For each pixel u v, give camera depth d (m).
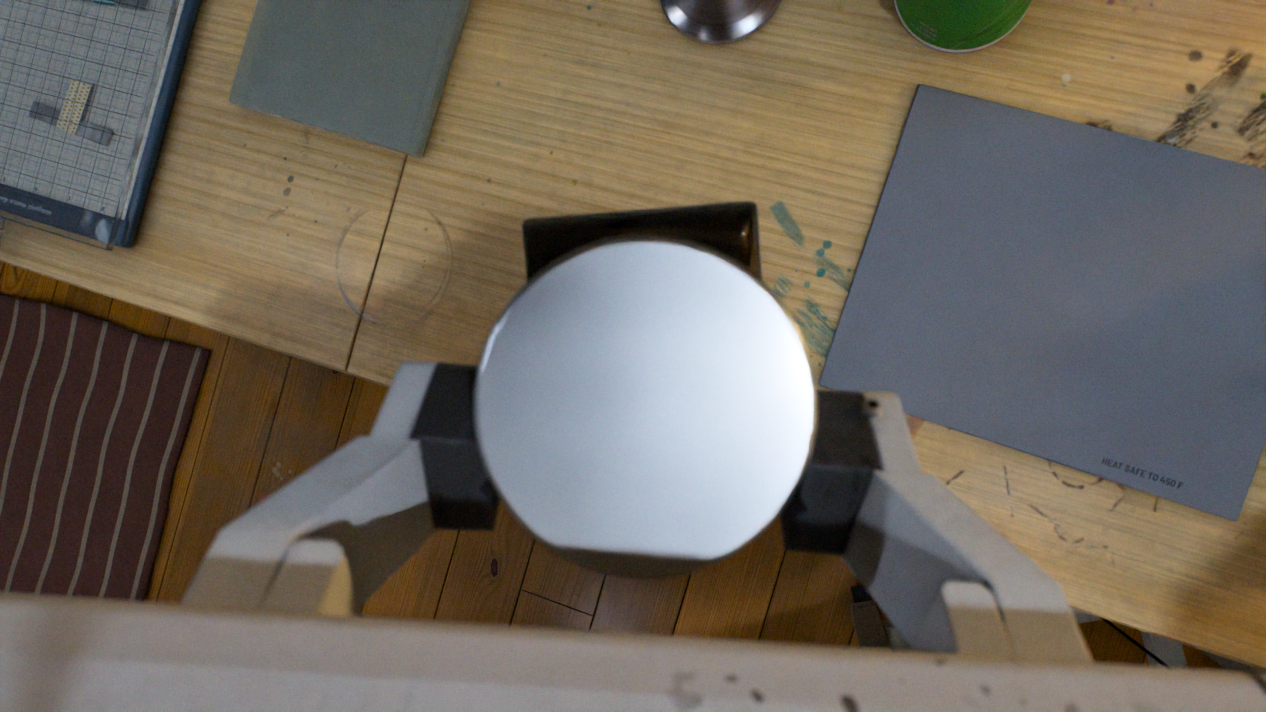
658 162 0.433
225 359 1.504
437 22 0.460
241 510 1.488
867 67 0.413
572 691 0.067
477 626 0.073
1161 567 0.379
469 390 0.108
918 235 0.403
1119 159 0.386
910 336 0.402
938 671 0.071
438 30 0.460
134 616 0.071
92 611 0.071
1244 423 0.372
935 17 0.377
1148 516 0.381
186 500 1.511
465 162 0.454
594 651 0.071
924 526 0.095
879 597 0.107
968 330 0.397
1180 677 0.073
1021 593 0.087
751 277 0.091
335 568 0.084
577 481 0.094
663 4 0.429
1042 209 0.392
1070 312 0.388
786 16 0.422
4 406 1.591
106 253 0.499
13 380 1.589
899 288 0.404
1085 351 0.386
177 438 1.507
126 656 0.067
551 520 0.094
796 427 0.093
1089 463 0.384
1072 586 0.387
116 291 0.497
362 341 0.463
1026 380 0.391
